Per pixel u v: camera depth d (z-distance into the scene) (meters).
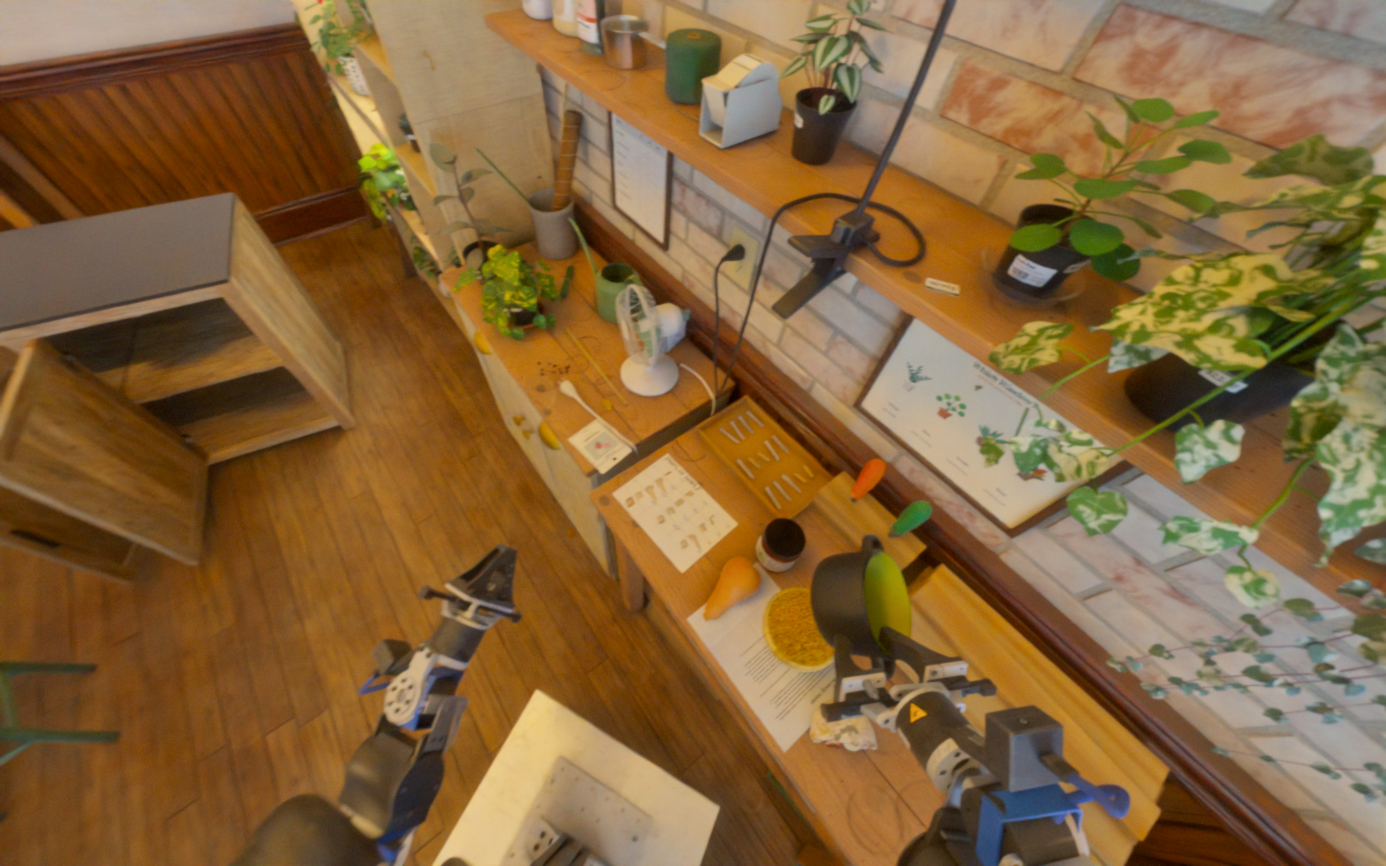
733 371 1.155
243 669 1.466
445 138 1.131
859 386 0.869
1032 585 0.771
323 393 1.802
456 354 2.249
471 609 0.588
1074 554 0.689
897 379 0.783
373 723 1.397
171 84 2.059
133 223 1.510
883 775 0.705
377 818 0.505
